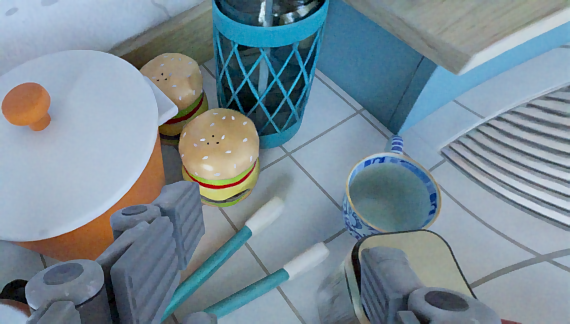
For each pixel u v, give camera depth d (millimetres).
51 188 242
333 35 389
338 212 355
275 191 379
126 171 240
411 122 369
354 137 391
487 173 343
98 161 245
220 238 366
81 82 285
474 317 75
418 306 81
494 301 291
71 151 251
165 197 110
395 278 94
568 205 320
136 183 249
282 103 335
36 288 64
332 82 433
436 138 369
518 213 320
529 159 369
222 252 335
